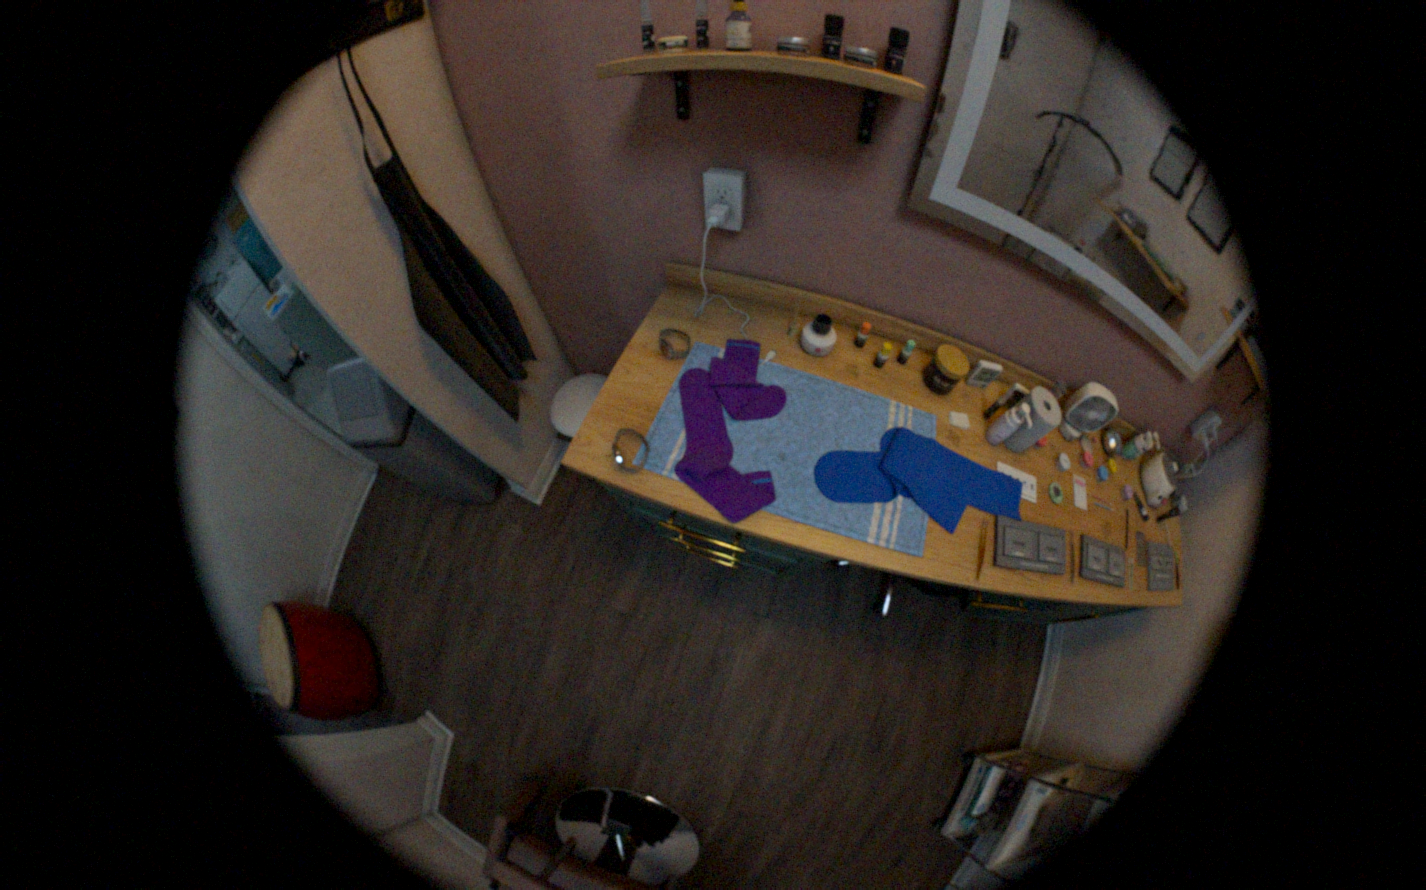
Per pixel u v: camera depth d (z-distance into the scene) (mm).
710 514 544
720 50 314
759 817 724
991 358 634
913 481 532
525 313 1020
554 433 1388
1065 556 450
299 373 1874
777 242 635
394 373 603
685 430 606
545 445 1344
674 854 603
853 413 626
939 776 727
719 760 866
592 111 463
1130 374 448
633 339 724
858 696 971
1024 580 453
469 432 915
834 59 279
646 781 809
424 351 680
